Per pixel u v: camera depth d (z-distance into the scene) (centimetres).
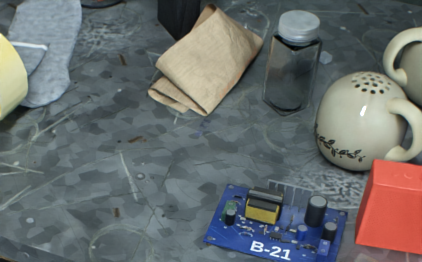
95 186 75.8
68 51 90.9
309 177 77.0
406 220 67.0
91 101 85.6
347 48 93.4
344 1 101.2
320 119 74.5
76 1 97.0
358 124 71.3
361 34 95.6
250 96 86.4
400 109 69.9
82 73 89.3
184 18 91.5
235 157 79.0
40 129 82.0
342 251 70.0
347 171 77.6
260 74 89.4
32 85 86.0
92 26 96.5
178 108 84.3
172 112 84.3
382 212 67.0
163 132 81.8
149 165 78.1
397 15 98.8
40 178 76.6
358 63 91.1
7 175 76.9
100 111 84.3
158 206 73.9
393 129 71.7
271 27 96.6
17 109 84.5
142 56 91.9
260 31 95.9
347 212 72.4
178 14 91.0
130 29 96.1
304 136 81.5
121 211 73.4
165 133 81.7
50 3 97.8
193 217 72.9
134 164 78.2
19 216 72.8
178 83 83.2
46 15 96.5
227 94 86.6
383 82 71.9
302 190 71.0
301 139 81.1
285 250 69.0
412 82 81.7
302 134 81.7
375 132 71.4
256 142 80.8
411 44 81.0
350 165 74.8
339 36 95.3
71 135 81.4
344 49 93.2
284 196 72.1
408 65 81.5
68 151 79.5
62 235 71.1
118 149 79.8
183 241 70.7
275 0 101.3
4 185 75.8
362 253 69.8
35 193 75.1
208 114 84.1
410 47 81.1
